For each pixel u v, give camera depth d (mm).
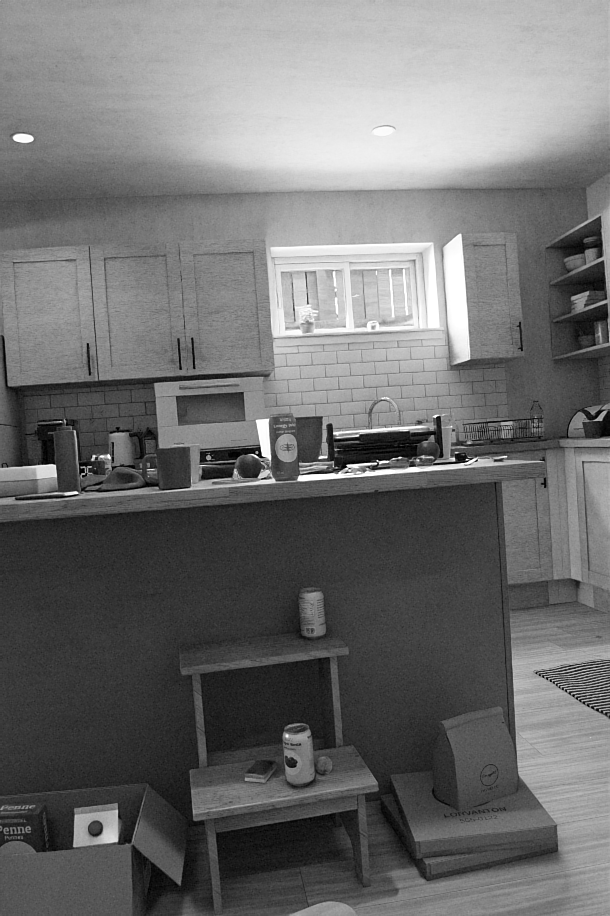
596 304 3883
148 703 1830
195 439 3570
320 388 4220
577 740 2188
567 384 4446
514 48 2720
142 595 1824
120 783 1822
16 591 1779
